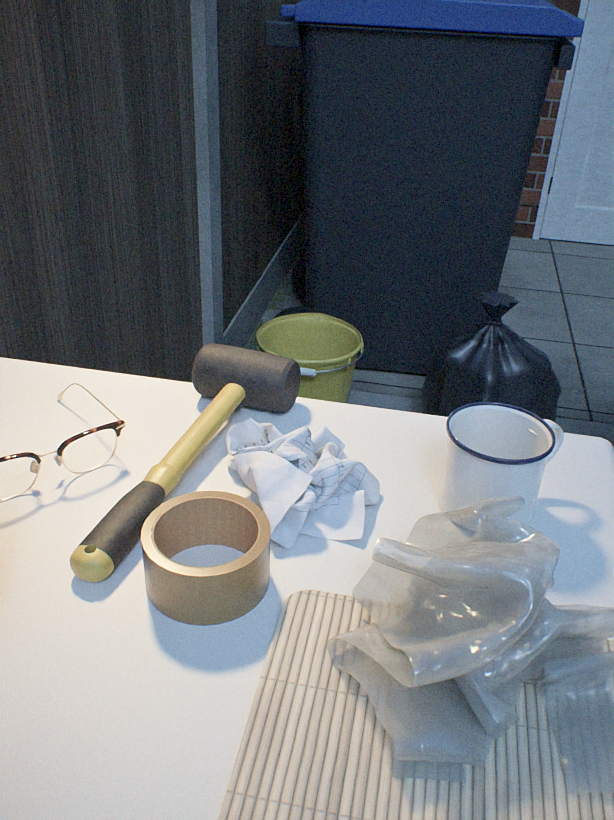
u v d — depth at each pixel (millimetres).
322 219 2136
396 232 2128
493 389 1819
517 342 1878
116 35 1301
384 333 2310
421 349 2324
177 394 810
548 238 3521
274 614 555
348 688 498
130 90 1388
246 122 2189
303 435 663
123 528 589
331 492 640
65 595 562
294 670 509
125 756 456
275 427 725
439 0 1792
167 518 577
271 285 2791
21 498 654
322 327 2126
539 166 3366
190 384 829
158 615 550
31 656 515
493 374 1816
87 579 568
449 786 444
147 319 1625
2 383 814
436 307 2239
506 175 2001
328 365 1909
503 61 1851
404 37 1851
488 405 666
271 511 612
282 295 2872
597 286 3076
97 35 1231
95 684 498
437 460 727
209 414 719
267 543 548
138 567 590
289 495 618
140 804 432
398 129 1973
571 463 732
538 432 647
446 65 1873
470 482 618
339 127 1990
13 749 457
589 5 3025
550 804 437
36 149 1101
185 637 534
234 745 465
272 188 2630
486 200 2044
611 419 2217
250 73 2161
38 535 616
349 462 649
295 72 2749
